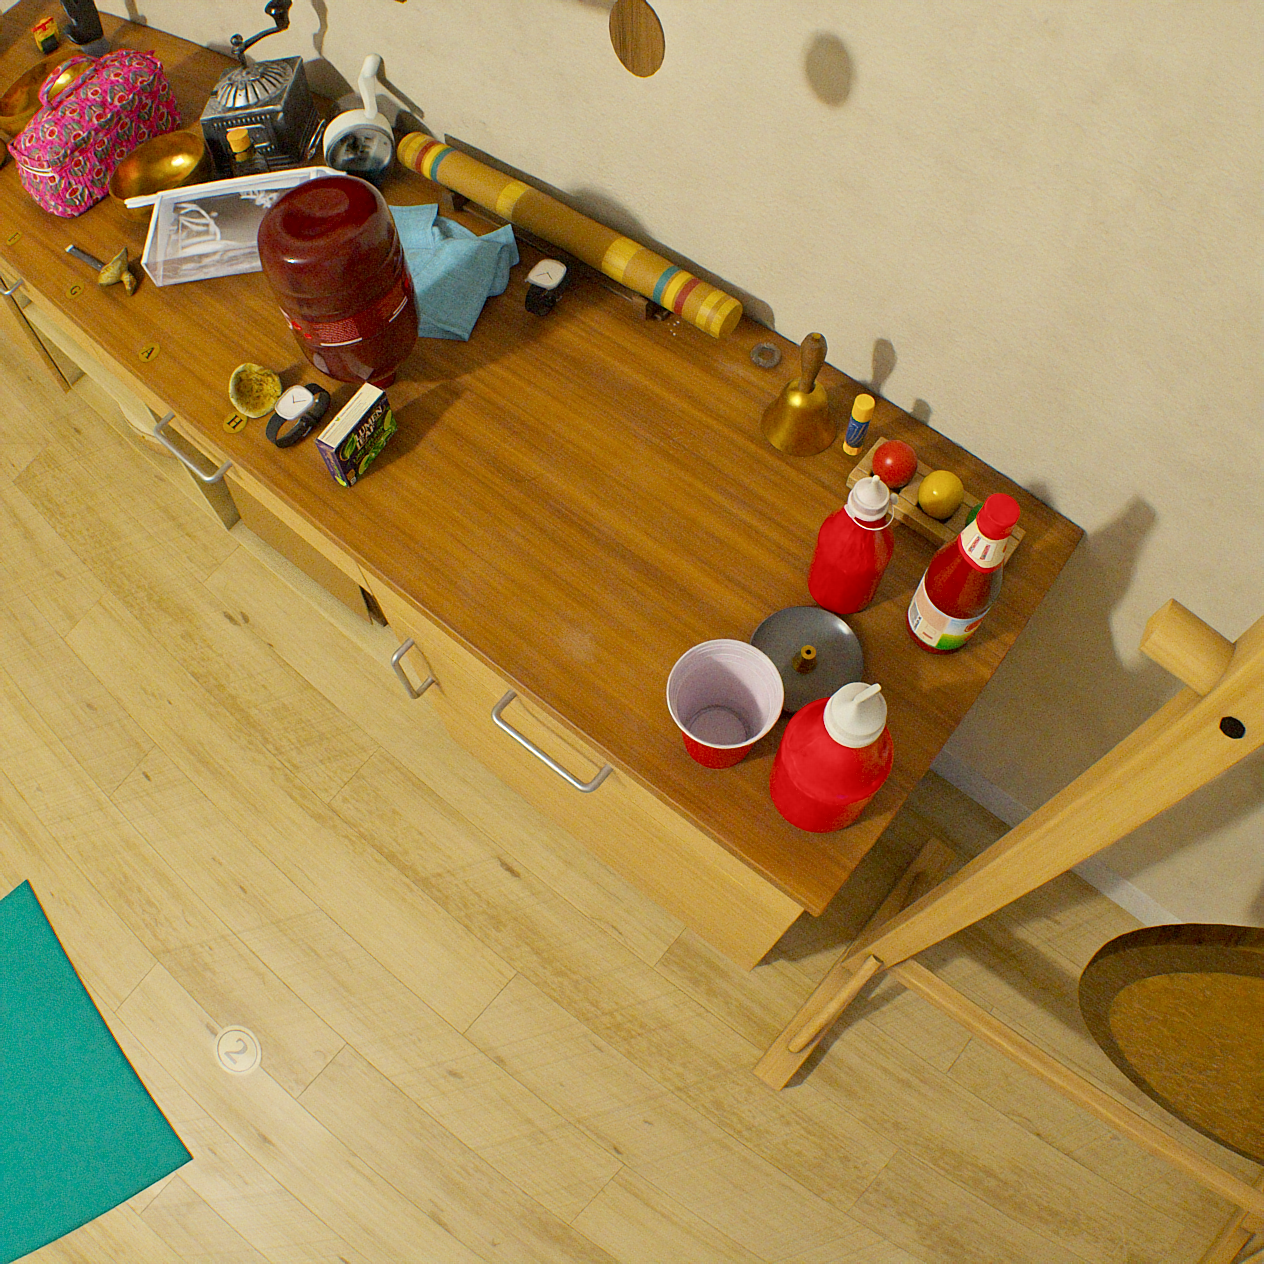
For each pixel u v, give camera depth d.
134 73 1.243
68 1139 1.500
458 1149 1.535
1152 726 0.604
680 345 1.169
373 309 0.974
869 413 1.036
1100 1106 1.321
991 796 1.702
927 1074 1.569
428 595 1.047
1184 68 0.589
